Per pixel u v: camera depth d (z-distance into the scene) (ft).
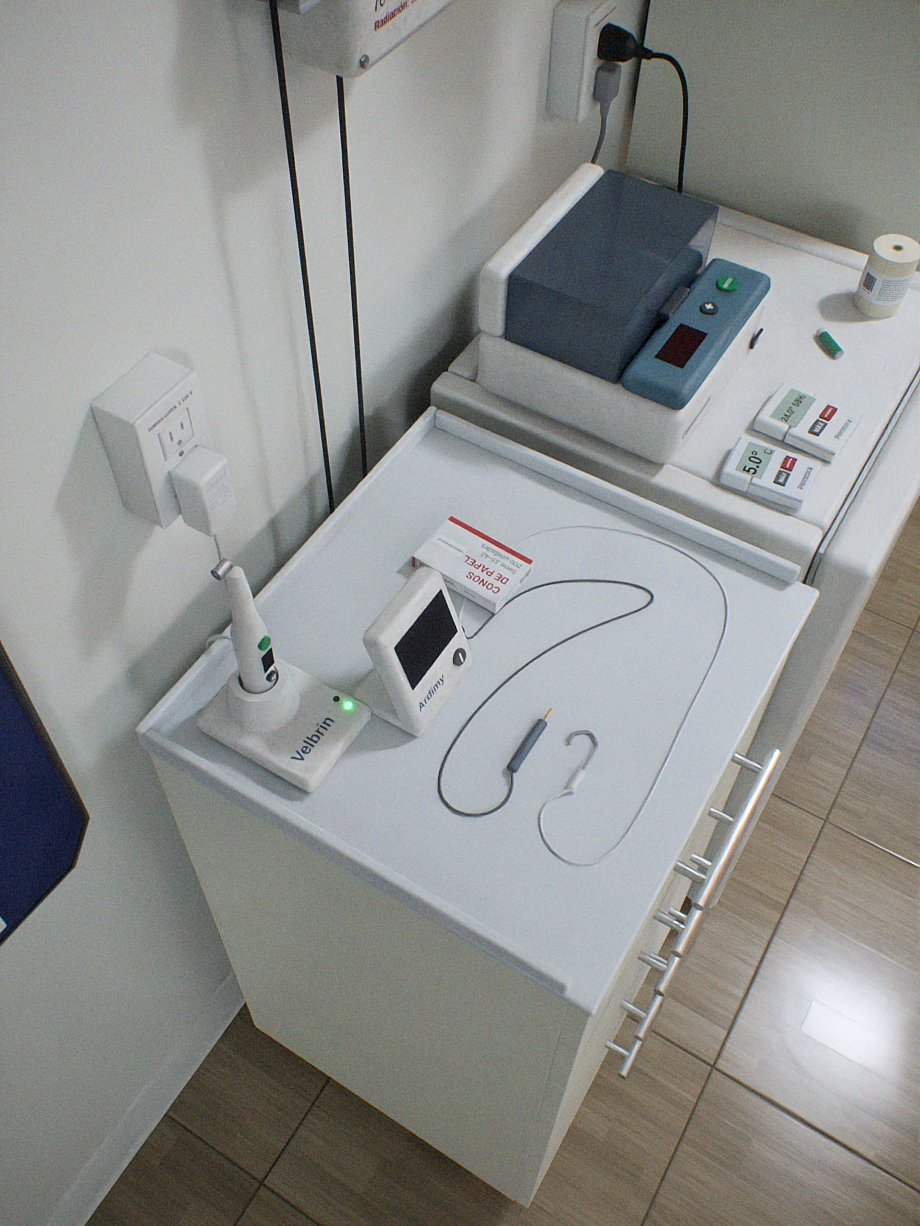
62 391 2.640
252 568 3.782
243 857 3.415
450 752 3.139
